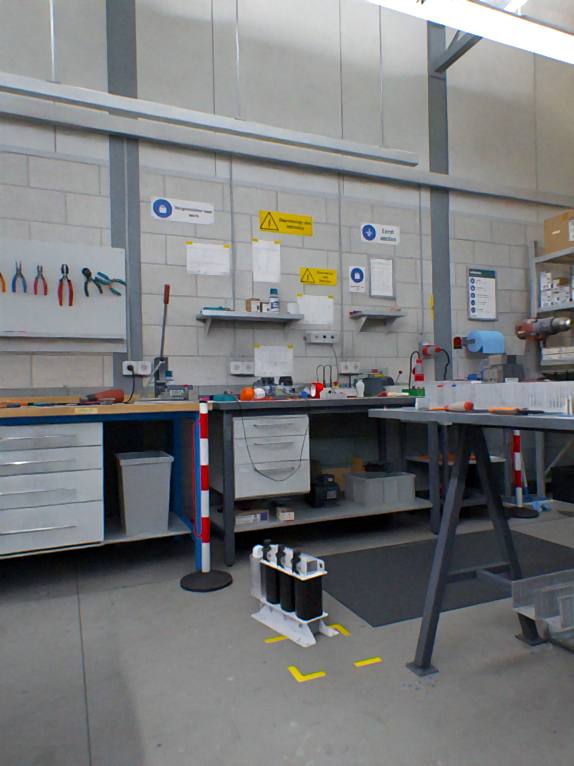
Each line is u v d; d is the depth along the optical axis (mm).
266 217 3768
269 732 1488
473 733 1470
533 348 1604
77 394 3244
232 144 3628
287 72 3872
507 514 3750
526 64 4809
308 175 3914
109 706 1630
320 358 3908
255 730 1498
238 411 2941
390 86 4224
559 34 3704
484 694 1652
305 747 1423
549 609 1493
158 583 2662
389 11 4240
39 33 3229
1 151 3127
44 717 1587
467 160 4513
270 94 3813
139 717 1571
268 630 2111
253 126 3185
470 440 1894
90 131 3324
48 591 2593
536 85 4851
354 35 4106
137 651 1968
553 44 3769
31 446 2505
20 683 1777
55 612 2343
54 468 2541
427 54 4372
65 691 1720
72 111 3232
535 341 1599
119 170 3379
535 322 1586
